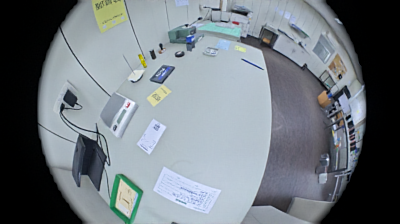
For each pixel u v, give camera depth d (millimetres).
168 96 314
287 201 449
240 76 369
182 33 462
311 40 1112
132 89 333
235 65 406
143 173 192
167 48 492
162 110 288
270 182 674
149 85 340
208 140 248
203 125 268
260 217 280
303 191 429
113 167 181
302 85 1508
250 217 310
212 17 797
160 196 164
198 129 262
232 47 508
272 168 759
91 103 212
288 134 946
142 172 193
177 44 516
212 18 810
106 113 242
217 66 395
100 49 169
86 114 190
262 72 397
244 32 2183
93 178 119
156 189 173
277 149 865
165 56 442
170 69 363
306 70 2089
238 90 331
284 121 1043
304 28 991
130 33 266
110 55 232
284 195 524
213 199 167
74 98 102
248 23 1853
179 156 225
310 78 1826
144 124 264
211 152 232
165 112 285
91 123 221
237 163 216
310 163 649
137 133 248
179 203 158
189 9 530
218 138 251
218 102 305
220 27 659
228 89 332
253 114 286
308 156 722
